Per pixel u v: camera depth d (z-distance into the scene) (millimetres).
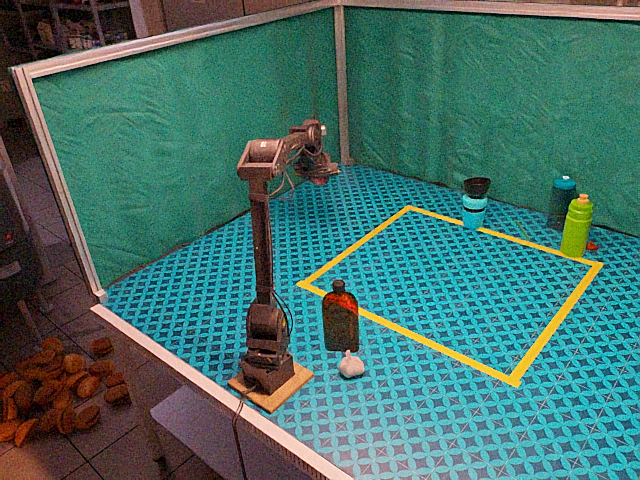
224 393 1325
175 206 1878
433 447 1151
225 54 1846
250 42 1909
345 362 1327
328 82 2294
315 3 2033
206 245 1936
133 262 1823
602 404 1222
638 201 1766
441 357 1381
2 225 2359
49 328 2867
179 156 1812
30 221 3043
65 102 1483
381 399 1274
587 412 1205
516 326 1465
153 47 1583
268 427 1227
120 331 1570
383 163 2407
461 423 1201
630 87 1644
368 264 1768
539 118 1867
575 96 1752
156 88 1678
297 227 2008
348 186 2285
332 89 2319
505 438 1160
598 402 1227
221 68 1846
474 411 1227
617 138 1731
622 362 1328
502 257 1755
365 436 1186
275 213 2115
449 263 1744
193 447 1875
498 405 1237
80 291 3146
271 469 1781
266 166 1146
